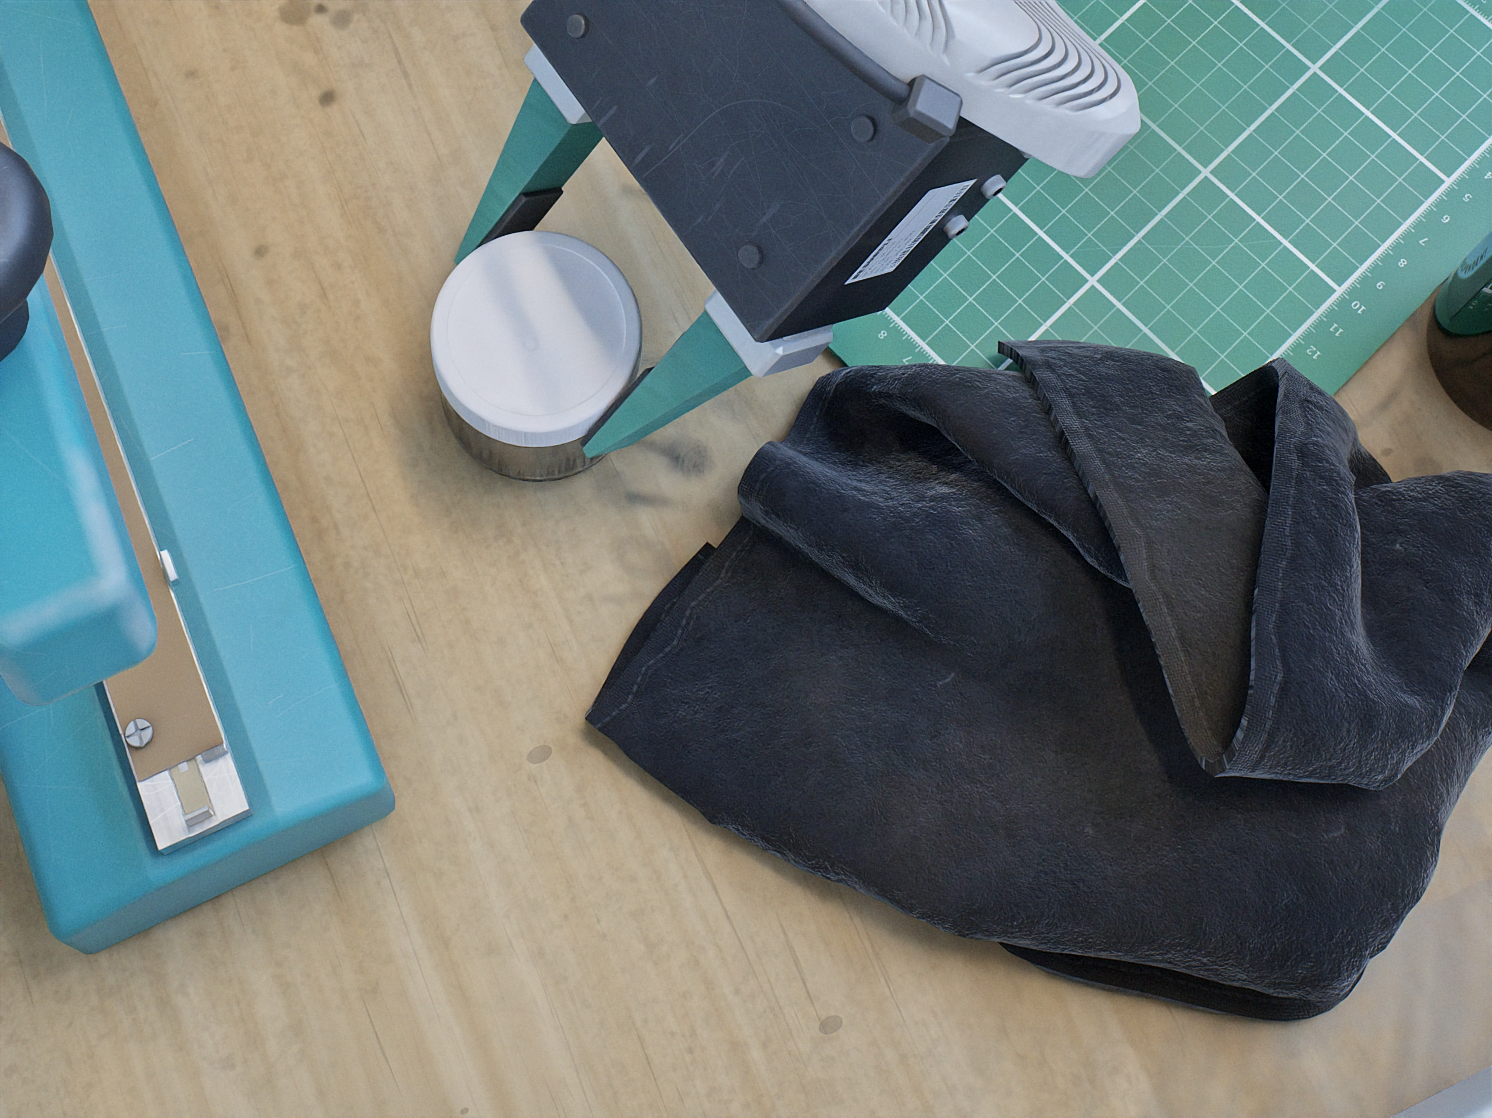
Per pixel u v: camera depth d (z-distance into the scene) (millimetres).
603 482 659
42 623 427
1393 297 683
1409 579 598
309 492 656
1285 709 568
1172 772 595
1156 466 616
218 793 557
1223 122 706
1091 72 502
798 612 629
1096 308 680
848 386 657
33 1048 594
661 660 629
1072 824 593
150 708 564
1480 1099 533
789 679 620
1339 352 675
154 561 580
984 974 604
